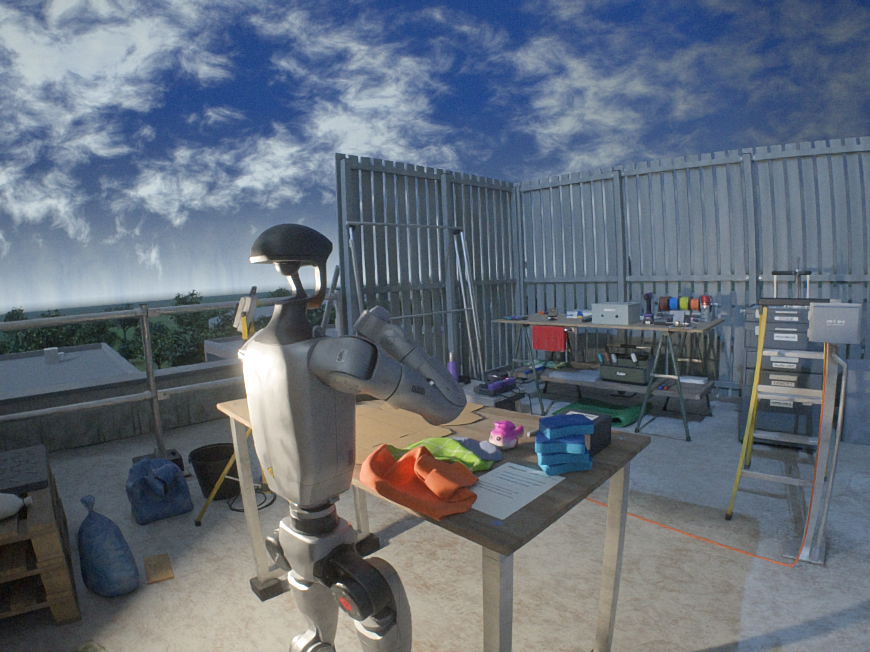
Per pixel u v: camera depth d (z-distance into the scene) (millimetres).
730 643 1186
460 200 4424
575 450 897
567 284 4704
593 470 931
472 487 896
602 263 4402
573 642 1331
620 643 1293
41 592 1287
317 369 697
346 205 3419
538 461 980
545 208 4792
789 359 2539
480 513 789
